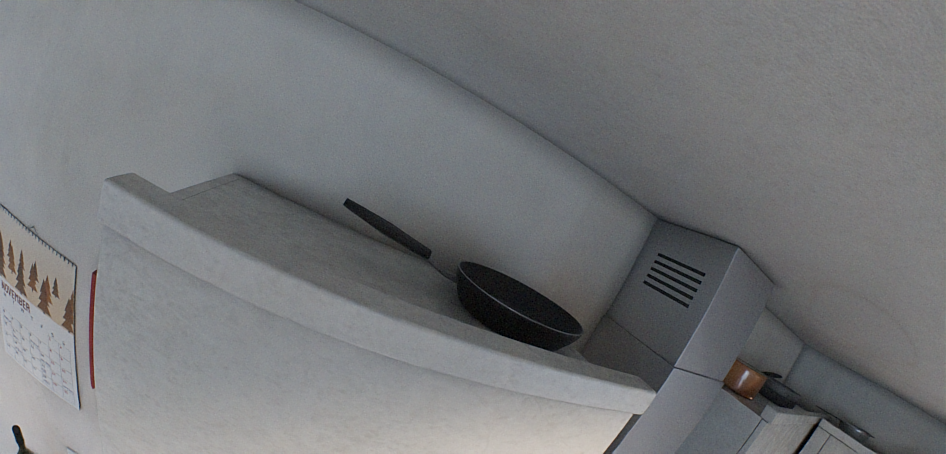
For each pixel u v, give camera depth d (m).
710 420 0.728
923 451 0.428
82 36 0.324
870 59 0.082
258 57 0.451
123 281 0.194
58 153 0.355
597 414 0.358
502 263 0.642
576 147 0.552
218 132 0.459
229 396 0.239
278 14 0.443
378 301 0.263
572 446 0.362
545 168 0.622
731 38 0.143
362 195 0.547
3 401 0.324
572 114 0.413
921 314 0.190
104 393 0.199
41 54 0.290
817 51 0.105
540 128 0.556
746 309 0.573
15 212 0.326
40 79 0.302
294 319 0.230
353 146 0.526
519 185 0.616
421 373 0.281
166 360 0.216
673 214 0.605
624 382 0.353
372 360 0.267
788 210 0.276
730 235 0.496
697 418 0.613
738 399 0.703
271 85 0.468
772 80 0.148
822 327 0.648
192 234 0.197
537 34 0.266
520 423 0.327
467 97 0.557
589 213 0.670
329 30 0.473
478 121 0.571
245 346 0.235
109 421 0.204
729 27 0.137
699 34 0.158
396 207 0.566
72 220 0.390
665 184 0.466
